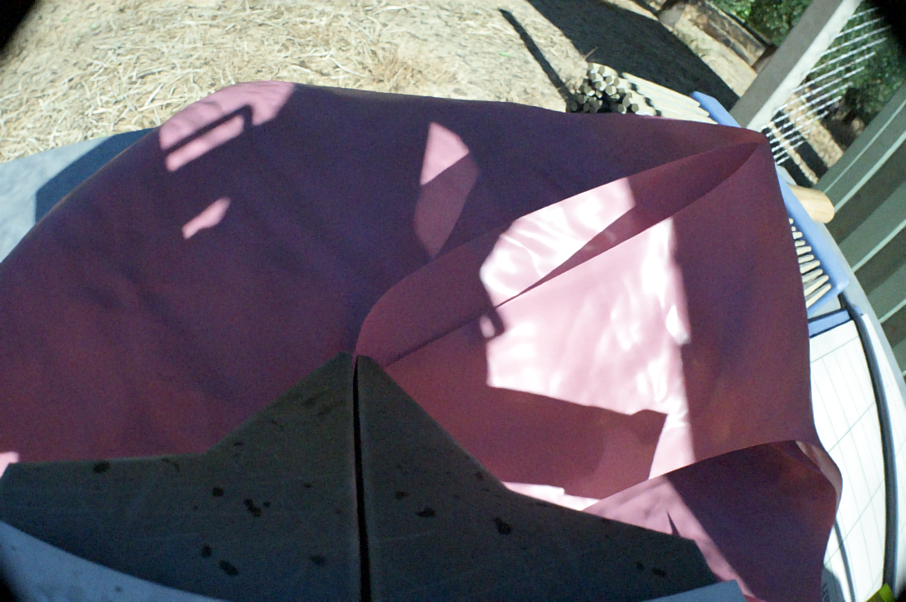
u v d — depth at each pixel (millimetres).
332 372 76
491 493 51
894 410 219
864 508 158
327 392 68
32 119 1018
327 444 54
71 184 123
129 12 1460
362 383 75
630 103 190
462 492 50
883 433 198
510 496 51
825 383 193
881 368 236
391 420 64
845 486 161
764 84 1026
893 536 150
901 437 208
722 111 240
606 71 200
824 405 183
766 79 1014
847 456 172
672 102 218
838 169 1145
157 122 1171
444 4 2198
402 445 58
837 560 136
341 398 67
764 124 1128
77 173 126
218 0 1662
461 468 56
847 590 129
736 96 3375
